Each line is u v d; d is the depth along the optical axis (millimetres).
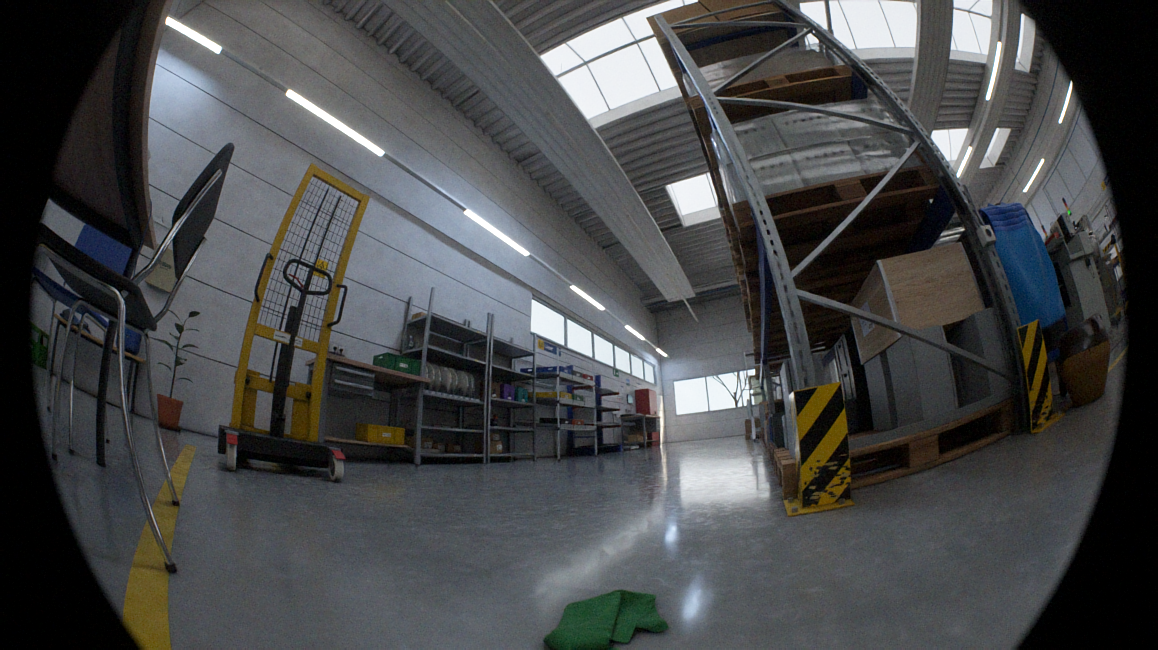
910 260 977
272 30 1788
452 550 683
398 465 2652
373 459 2887
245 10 1249
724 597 397
